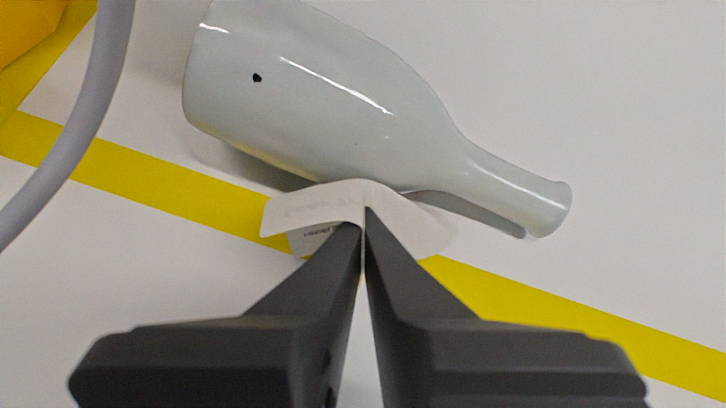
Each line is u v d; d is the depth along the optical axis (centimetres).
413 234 16.2
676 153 21.4
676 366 17.4
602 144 21.0
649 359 17.3
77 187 16.7
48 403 14.1
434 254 17.3
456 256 17.8
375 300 9.9
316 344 6.6
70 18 19.4
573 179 20.0
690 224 20.0
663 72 23.3
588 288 18.1
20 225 9.1
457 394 5.0
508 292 17.6
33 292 15.2
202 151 18.0
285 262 16.8
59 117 17.7
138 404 5.1
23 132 17.2
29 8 17.3
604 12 24.4
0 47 17.3
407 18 22.2
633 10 24.8
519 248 18.4
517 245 18.4
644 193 20.3
